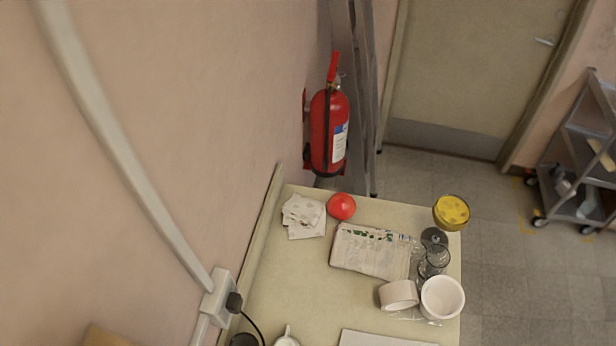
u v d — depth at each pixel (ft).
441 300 2.710
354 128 5.147
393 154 7.482
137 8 0.944
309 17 3.560
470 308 5.360
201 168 1.680
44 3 0.547
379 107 6.603
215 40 1.552
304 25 3.394
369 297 2.767
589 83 4.681
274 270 2.918
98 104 0.820
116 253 1.073
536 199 6.727
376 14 5.101
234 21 1.714
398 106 6.823
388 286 2.547
